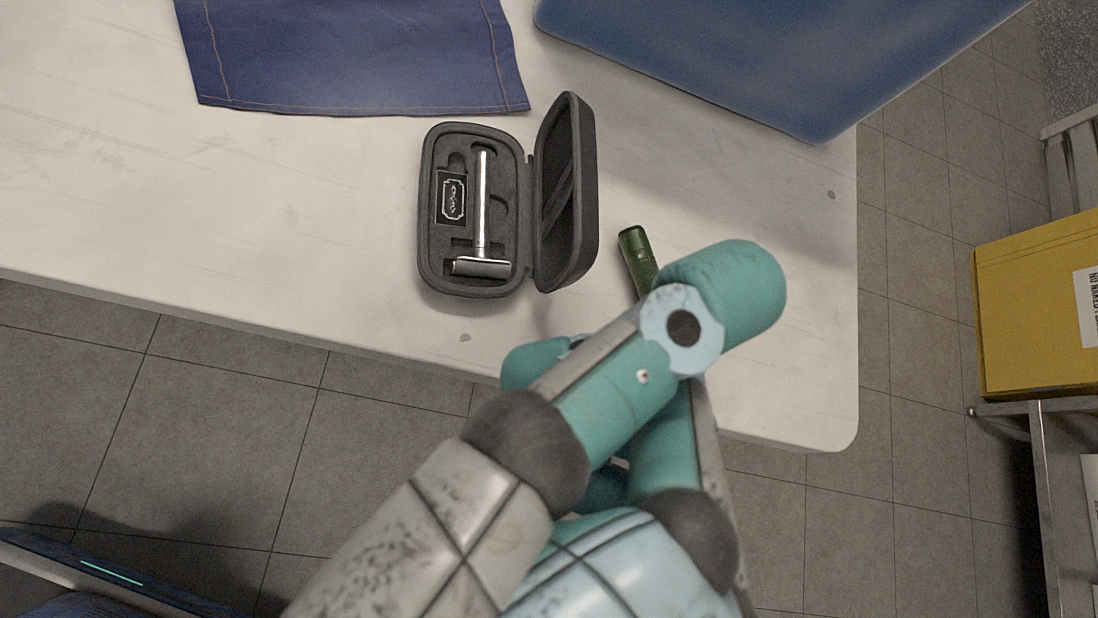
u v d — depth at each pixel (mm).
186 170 412
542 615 82
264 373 1064
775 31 480
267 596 982
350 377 1115
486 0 537
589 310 500
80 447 941
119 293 381
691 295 119
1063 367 1528
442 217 456
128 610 736
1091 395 1419
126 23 422
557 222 481
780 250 597
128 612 730
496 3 541
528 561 89
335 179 449
